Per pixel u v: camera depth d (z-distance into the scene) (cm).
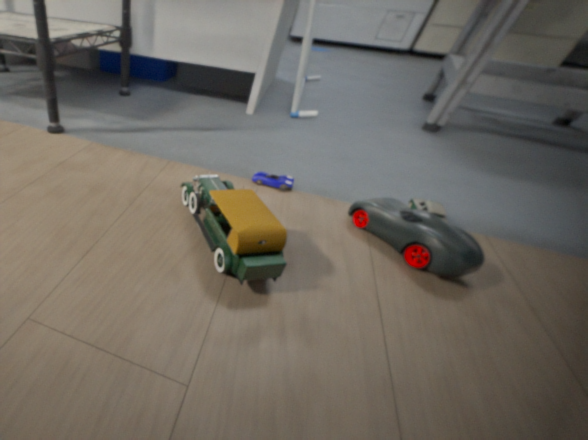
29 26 74.1
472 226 52.7
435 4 176.8
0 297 35.4
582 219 56.7
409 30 183.0
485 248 48.2
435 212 49.5
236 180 59.7
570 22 159.9
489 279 42.9
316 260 43.7
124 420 26.6
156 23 85.5
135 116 82.6
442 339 34.9
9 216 46.8
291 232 48.2
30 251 41.4
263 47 79.7
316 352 32.7
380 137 82.1
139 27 87.7
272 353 32.3
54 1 92.1
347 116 93.9
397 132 85.8
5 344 31.1
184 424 26.6
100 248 42.7
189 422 26.8
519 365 33.1
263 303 37.2
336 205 55.1
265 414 27.7
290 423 27.2
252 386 29.5
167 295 37.2
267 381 30.0
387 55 188.9
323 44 208.0
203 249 43.9
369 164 68.9
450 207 57.0
